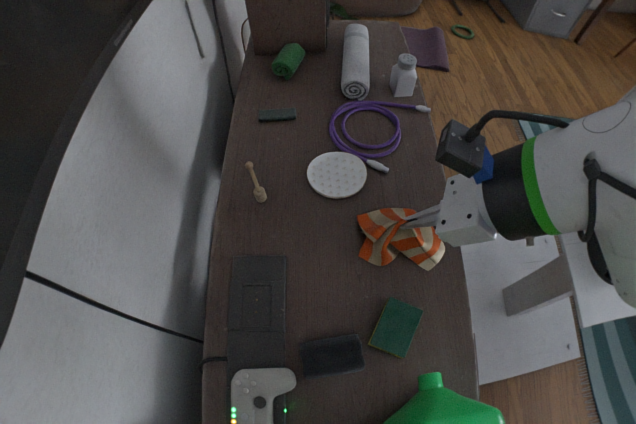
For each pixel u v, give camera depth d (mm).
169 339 503
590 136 204
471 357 458
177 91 559
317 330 487
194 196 664
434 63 1499
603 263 521
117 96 364
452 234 368
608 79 1592
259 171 619
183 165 605
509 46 1668
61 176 266
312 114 683
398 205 582
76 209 292
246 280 512
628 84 1578
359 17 1745
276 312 485
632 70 1654
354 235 558
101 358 307
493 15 1849
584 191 212
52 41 147
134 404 355
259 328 474
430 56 1533
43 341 222
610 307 504
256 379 415
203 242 711
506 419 813
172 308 530
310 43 753
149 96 454
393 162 625
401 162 625
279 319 480
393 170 616
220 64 817
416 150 638
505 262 1045
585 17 1980
